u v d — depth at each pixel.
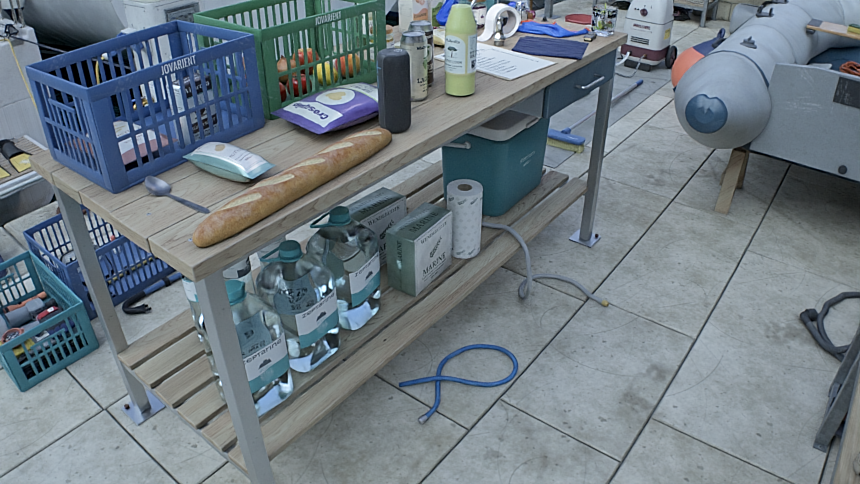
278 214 1.108
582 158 3.210
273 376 1.448
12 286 2.163
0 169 3.845
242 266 1.680
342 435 1.732
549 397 1.845
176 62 1.198
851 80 2.081
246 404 1.212
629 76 4.277
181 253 1.005
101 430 1.724
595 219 2.700
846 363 1.728
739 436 1.685
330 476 1.613
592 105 3.834
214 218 1.023
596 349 2.016
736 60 2.306
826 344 1.938
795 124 2.284
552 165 3.134
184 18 2.670
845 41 3.508
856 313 2.117
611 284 2.308
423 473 1.621
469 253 2.022
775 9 3.131
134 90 1.143
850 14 3.398
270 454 1.377
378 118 1.477
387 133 1.336
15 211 4.497
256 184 1.107
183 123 1.296
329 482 1.597
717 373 1.901
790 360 1.933
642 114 3.726
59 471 1.590
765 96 2.286
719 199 2.732
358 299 1.686
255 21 5.520
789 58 2.649
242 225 1.049
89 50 1.320
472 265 1.996
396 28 2.186
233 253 1.036
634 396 1.836
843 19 3.413
